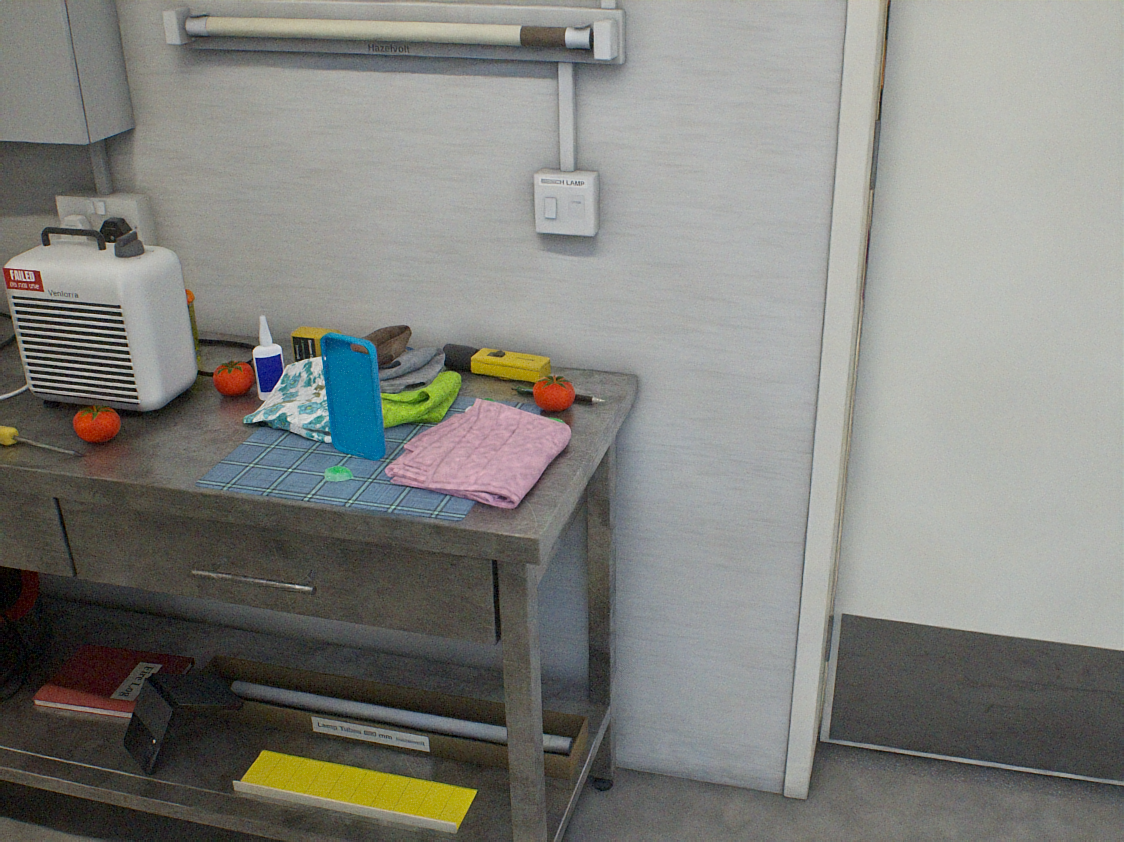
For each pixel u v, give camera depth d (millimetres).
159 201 1847
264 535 1501
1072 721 2056
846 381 1712
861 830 2013
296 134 1744
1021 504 1898
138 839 1973
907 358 1834
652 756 2120
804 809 2057
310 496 1447
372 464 1522
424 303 1821
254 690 1979
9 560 1630
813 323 1692
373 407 1502
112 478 1485
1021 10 1576
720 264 1685
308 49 1658
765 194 1625
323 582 1512
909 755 2181
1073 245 1699
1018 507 1902
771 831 2011
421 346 1856
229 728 1932
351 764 1861
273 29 1623
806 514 1832
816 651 1930
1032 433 1841
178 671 2038
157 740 1819
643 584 1959
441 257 1780
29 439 1554
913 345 1823
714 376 1764
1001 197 1693
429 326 1837
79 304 1557
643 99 1605
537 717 1550
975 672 2057
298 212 1801
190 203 1836
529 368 1738
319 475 1495
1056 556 1924
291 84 1710
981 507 1917
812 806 2064
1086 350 1763
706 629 1970
